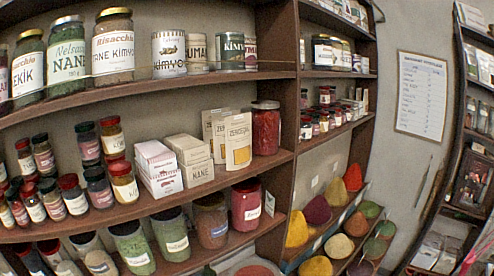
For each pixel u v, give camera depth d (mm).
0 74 207
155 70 476
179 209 608
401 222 1229
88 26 442
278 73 637
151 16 551
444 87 813
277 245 931
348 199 1316
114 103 551
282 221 840
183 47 485
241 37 566
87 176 402
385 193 1380
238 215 748
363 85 1409
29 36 269
